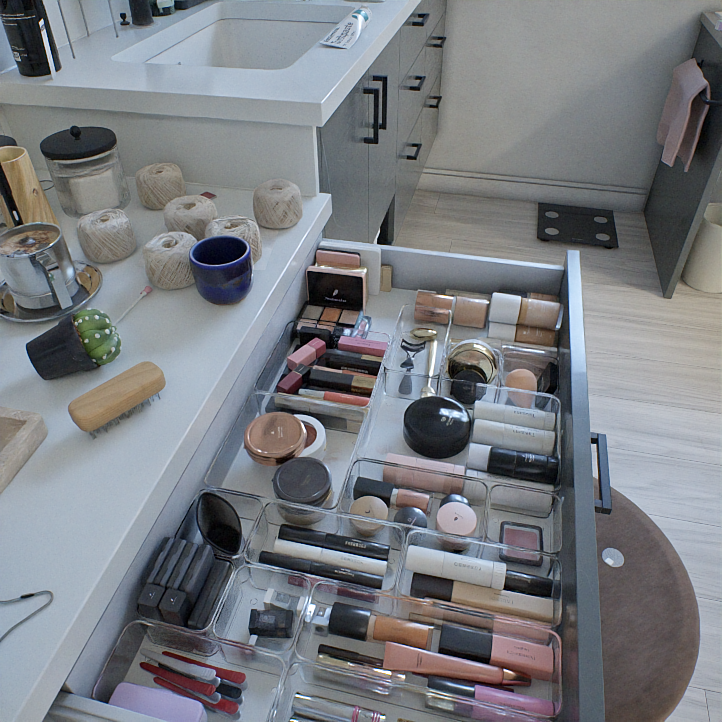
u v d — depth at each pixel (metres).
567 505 0.619
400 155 1.722
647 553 0.846
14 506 0.537
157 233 0.900
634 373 1.788
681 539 1.369
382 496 0.675
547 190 2.567
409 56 1.624
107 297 0.778
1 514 0.531
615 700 0.703
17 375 0.667
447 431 0.731
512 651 0.542
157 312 0.752
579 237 2.337
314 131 0.922
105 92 0.936
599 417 1.656
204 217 0.838
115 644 0.530
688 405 1.687
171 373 0.668
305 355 0.828
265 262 0.836
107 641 0.516
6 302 0.761
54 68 0.976
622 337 1.914
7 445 0.558
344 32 1.122
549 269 0.931
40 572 0.489
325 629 0.570
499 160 2.546
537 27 2.201
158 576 0.549
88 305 0.765
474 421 0.749
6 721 0.405
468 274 0.970
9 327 0.732
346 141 1.115
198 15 1.330
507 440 0.731
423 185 2.683
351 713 0.508
